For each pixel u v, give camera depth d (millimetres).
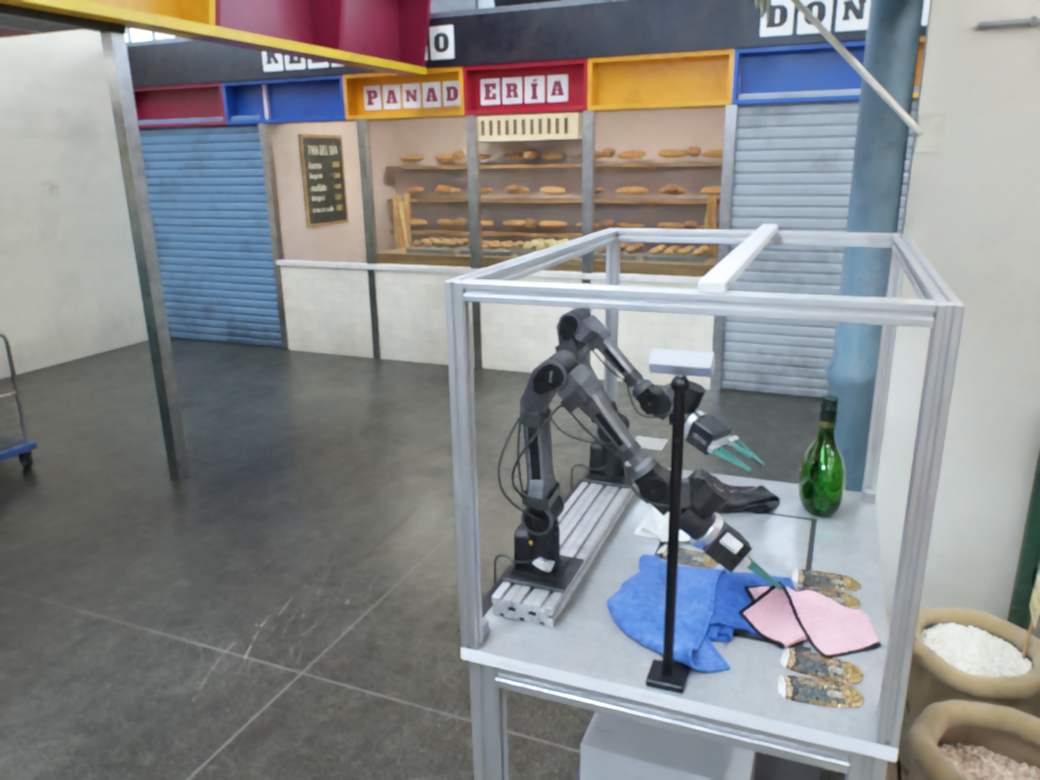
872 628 1369
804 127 5306
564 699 1322
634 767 1648
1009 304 2611
